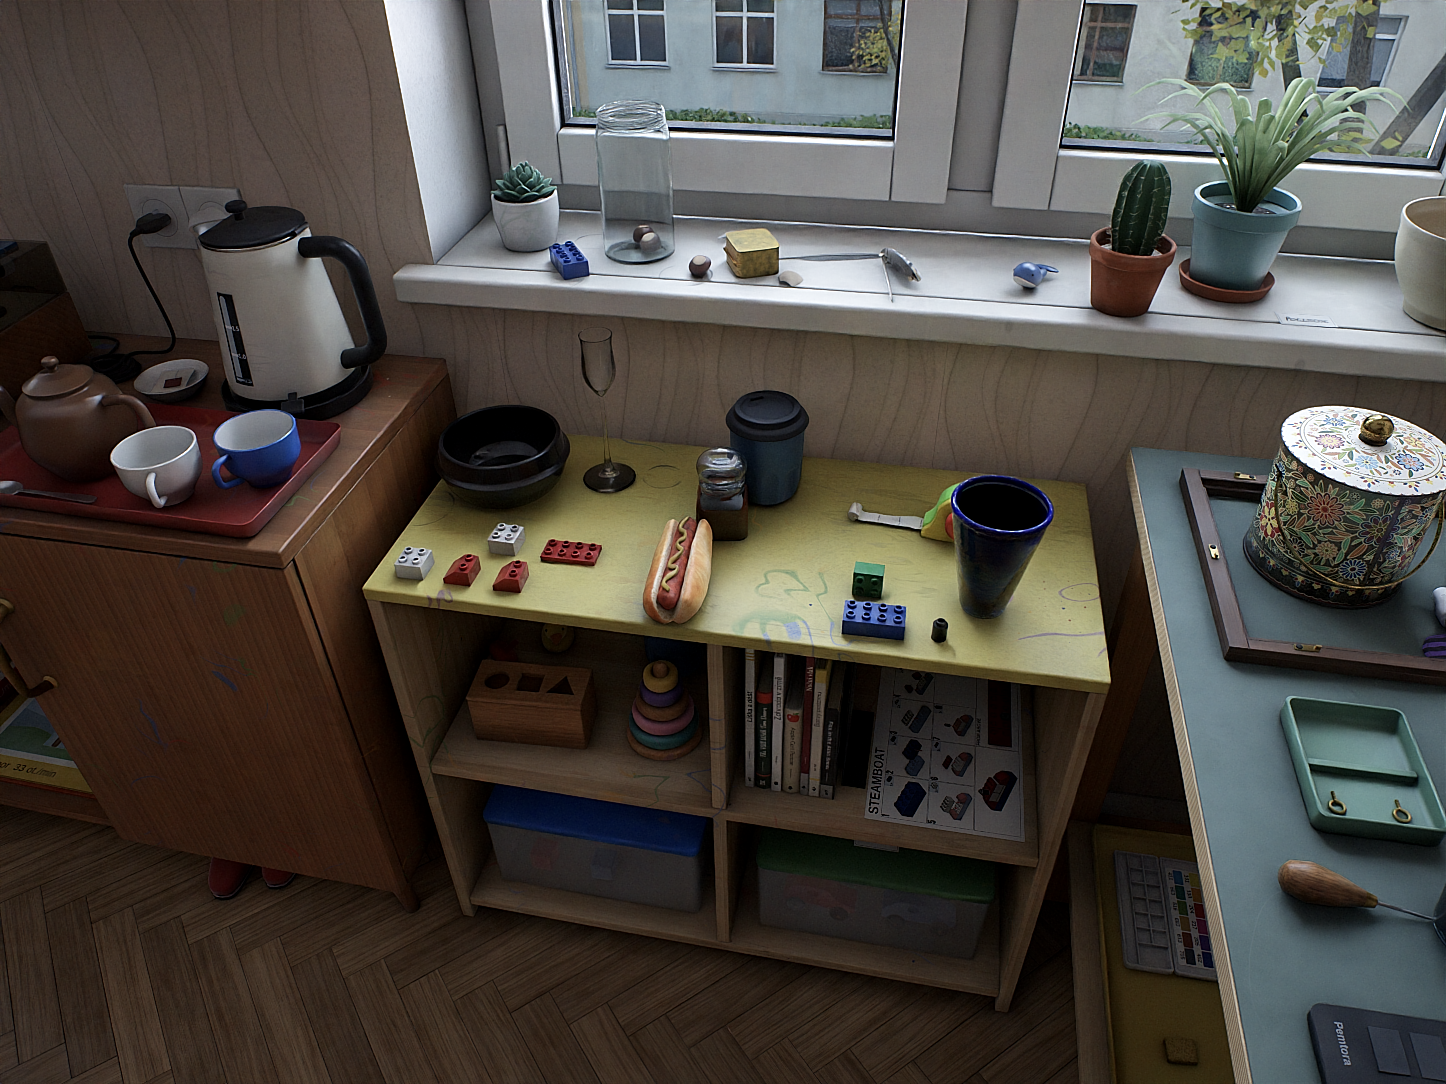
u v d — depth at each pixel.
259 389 1.204
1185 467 1.103
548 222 1.291
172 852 1.641
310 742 1.227
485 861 1.562
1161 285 1.197
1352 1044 0.603
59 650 1.221
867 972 1.418
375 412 1.249
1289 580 0.932
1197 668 0.866
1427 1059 0.593
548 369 1.353
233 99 1.210
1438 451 0.882
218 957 1.495
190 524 1.049
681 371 1.314
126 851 1.644
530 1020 1.414
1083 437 1.255
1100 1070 1.148
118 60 1.208
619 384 1.345
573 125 1.353
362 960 1.489
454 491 1.228
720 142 1.304
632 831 1.416
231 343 1.181
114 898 1.575
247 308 1.152
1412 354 1.067
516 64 1.295
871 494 1.264
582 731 1.320
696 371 1.310
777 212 1.367
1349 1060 0.596
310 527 1.085
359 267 1.157
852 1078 1.343
